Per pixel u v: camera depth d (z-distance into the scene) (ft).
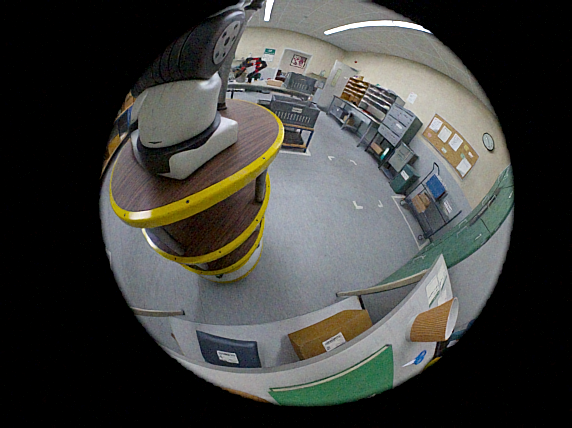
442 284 0.776
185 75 0.190
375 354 0.318
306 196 4.785
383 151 8.783
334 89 11.887
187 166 0.443
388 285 1.703
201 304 1.747
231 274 2.036
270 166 5.123
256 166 0.692
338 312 2.032
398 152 7.237
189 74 0.197
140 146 0.233
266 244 3.300
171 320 0.718
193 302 1.671
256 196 1.356
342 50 10.263
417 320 0.422
